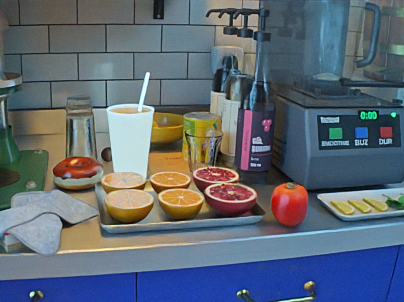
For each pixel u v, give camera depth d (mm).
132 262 675
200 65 1267
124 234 705
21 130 1225
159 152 1106
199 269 748
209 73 1279
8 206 754
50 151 1098
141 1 1184
